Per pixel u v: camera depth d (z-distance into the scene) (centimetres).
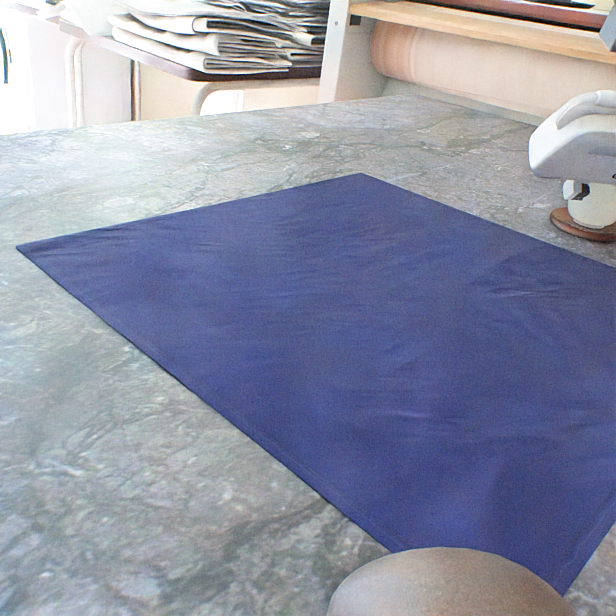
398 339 39.4
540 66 129.4
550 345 40.9
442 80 147.0
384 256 50.3
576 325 43.7
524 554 25.8
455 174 73.2
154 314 38.7
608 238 58.4
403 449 30.5
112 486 26.6
